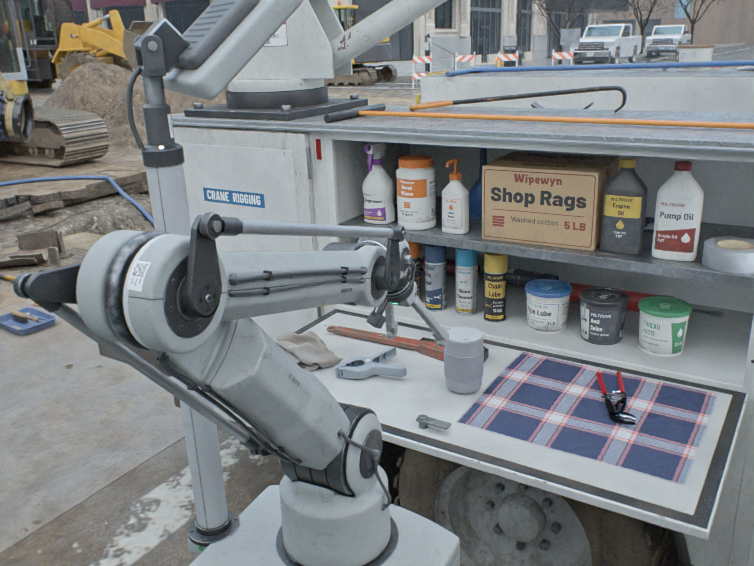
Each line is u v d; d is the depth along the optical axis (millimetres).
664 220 1683
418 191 2003
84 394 3964
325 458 1044
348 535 1091
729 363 1728
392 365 1717
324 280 965
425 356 1838
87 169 10934
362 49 2221
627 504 1247
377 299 1134
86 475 3223
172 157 998
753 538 1706
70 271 719
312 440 985
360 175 2217
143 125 13364
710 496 1259
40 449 3445
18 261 6199
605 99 3355
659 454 1383
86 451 3412
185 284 695
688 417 1506
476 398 1619
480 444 1442
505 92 3605
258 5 930
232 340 861
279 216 2182
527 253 1837
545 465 1365
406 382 1707
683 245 1680
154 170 1001
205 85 893
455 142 1814
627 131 1655
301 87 2257
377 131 1913
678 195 1650
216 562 1146
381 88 23670
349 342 1939
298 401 928
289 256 915
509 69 3810
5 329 4915
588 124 1793
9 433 3598
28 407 3848
